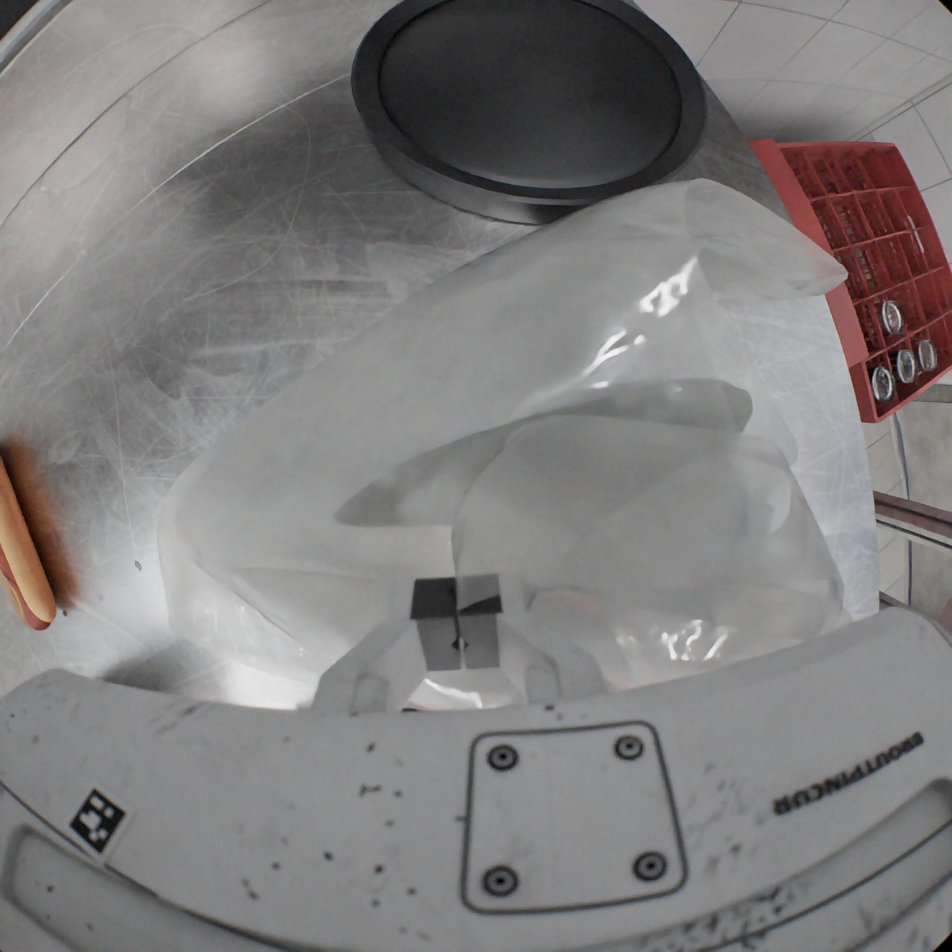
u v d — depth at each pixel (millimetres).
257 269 177
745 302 174
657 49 139
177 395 187
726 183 165
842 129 583
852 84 362
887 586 1120
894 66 255
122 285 178
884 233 511
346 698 70
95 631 209
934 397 776
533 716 57
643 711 54
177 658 208
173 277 178
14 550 177
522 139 152
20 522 188
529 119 150
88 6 68
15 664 223
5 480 184
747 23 259
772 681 53
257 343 182
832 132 607
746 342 177
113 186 169
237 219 174
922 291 582
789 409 180
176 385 186
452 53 144
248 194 172
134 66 138
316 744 54
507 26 140
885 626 54
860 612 195
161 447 190
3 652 223
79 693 56
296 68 159
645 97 145
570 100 148
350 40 156
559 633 83
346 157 169
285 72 160
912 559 1078
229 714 58
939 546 338
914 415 930
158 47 136
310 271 177
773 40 286
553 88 147
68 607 208
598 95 146
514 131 151
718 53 338
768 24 252
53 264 176
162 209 172
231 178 170
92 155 164
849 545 189
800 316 173
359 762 51
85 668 215
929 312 573
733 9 236
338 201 172
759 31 271
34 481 196
